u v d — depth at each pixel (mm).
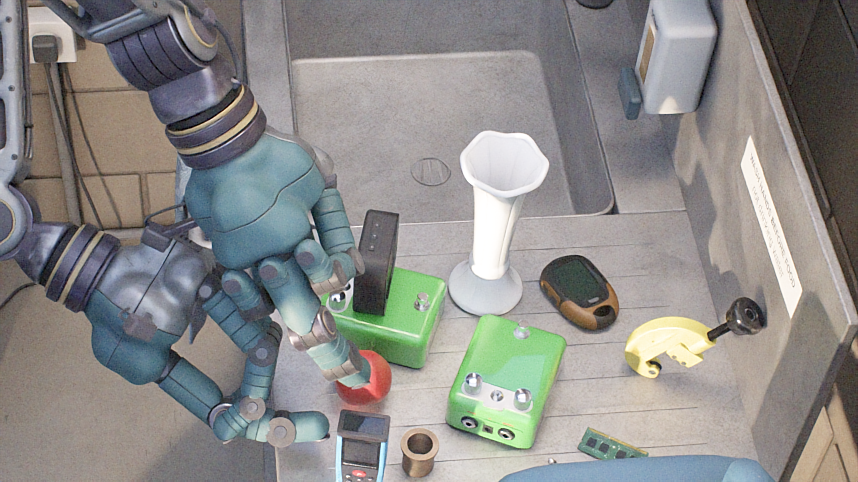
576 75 2057
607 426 1704
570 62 2087
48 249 1568
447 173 2131
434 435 1638
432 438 1636
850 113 1916
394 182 2117
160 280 1571
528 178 1666
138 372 1578
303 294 1465
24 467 2623
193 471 2636
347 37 2226
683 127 1893
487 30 2245
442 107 2208
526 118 2204
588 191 2025
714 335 1671
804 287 1530
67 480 2612
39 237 1570
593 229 1875
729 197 1738
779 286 1598
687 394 1736
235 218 1421
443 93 2225
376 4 2185
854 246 1926
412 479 1650
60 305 2830
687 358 1701
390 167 2133
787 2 2105
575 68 2061
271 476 2337
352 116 2188
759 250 1651
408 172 2130
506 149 1680
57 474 2618
